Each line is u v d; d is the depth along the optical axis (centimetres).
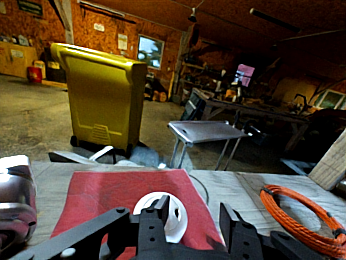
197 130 120.1
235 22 325.4
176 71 565.8
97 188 38.6
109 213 8.9
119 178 43.3
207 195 45.3
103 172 44.0
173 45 525.3
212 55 565.2
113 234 8.7
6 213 21.0
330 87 681.5
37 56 469.4
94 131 189.4
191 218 36.9
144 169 49.6
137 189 41.3
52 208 31.8
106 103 174.7
